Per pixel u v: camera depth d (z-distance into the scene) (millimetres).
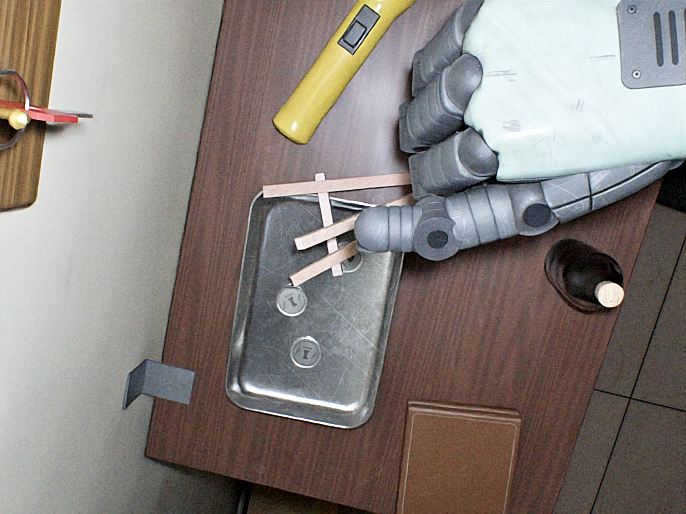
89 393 432
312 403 522
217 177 497
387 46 469
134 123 400
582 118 231
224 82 483
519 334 503
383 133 481
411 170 302
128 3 354
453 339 508
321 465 537
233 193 498
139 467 593
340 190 456
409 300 504
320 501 1270
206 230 506
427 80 295
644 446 1474
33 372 347
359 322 508
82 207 358
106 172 377
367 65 472
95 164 361
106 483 511
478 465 505
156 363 529
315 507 1273
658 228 1377
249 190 497
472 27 245
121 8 348
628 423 1467
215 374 529
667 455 1474
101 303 416
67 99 315
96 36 328
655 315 1414
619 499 1504
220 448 542
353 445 532
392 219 273
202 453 544
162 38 412
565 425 514
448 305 503
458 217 268
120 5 346
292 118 454
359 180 455
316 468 538
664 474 1484
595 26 231
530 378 509
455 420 499
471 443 502
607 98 229
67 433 412
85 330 401
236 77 481
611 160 237
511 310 500
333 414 518
